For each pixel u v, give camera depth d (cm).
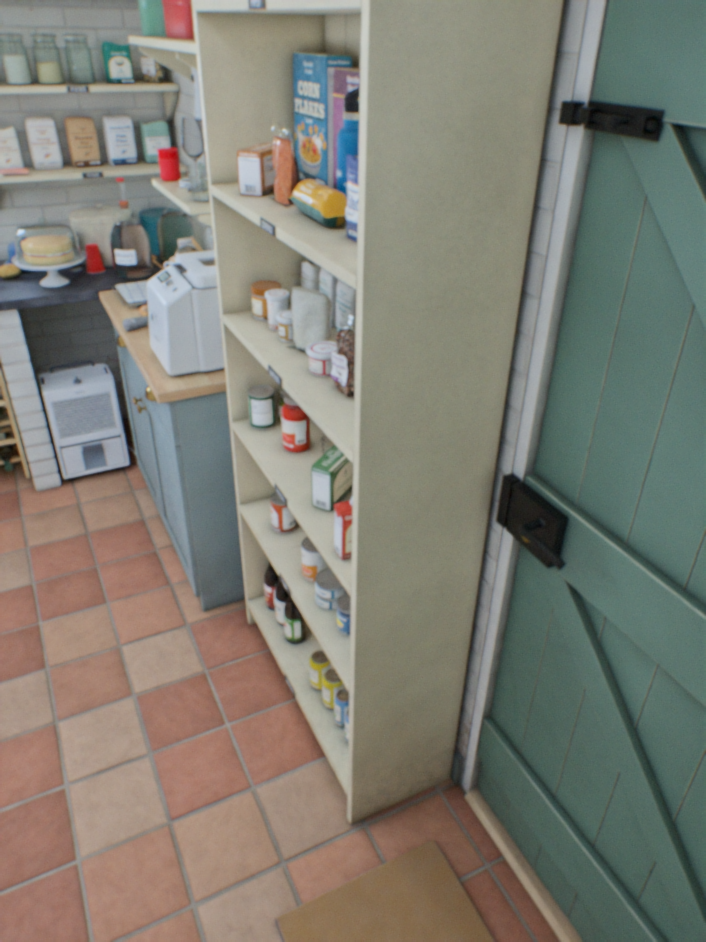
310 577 192.7
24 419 302.5
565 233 115.7
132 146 310.5
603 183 108.9
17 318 281.6
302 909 170.7
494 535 155.3
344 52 160.9
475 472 143.9
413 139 102.8
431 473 138.3
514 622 160.5
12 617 254.1
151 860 181.6
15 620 252.8
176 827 189.1
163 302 205.0
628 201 105.4
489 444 141.6
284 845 185.5
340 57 152.4
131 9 294.3
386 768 184.6
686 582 112.1
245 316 189.2
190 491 229.9
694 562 109.9
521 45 103.1
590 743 144.8
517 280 124.3
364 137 99.9
